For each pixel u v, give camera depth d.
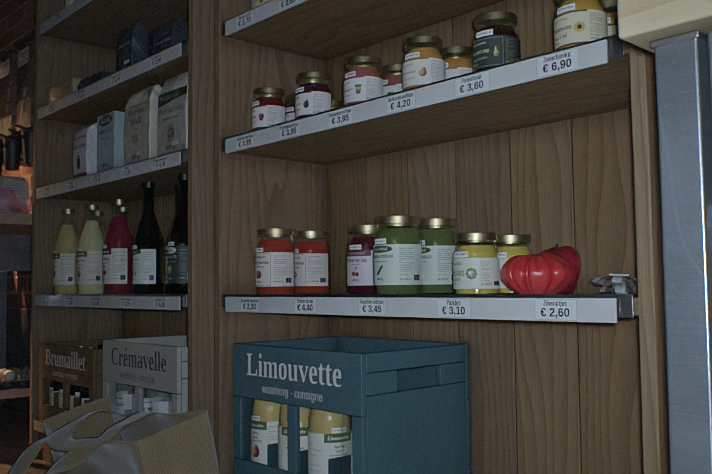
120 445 1.435
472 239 1.200
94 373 2.136
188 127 1.786
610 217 1.334
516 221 1.478
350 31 1.688
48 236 2.506
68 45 2.586
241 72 1.738
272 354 1.533
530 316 1.080
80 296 2.185
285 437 1.519
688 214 0.674
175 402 1.802
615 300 0.987
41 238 2.490
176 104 1.872
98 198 2.534
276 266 1.584
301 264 1.659
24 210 2.724
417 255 1.337
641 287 0.965
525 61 1.100
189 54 1.795
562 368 1.393
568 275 1.127
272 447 1.562
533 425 1.434
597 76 1.107
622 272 1.314
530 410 1.440
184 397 1.809
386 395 1.382
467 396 1.536
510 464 1.468
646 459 0.952
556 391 1.400
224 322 1.671
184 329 2.360
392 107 1.294
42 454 2.417
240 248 1.710
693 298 0.668
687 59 0.679
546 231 1.428
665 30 0.673
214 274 1.685
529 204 1.457
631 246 1.303
